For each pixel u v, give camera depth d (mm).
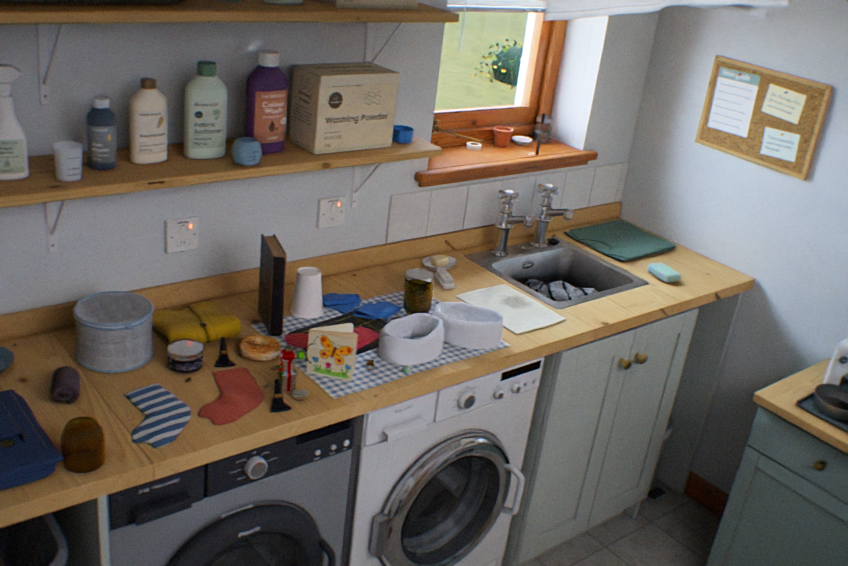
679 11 3013
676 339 2808
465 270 2733
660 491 3268
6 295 2024
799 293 2850
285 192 2399
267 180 2348
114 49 1958
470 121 2983
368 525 2258
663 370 2835
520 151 2997
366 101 2213
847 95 2614
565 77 3111
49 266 2062
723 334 3057
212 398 1929
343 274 2601
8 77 1713
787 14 2714
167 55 2040
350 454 2123
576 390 2557
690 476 3306
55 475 1631
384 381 2078
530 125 3146
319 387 2023
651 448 2982
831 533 2451
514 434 2507
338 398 1990
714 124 2966
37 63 1866
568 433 2623
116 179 1859
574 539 3025
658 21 3086
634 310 2611
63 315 2111
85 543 1806
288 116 2310
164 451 1739
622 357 2629
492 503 2515
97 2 1740
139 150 1950
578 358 2482
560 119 3164
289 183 2396
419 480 2245
